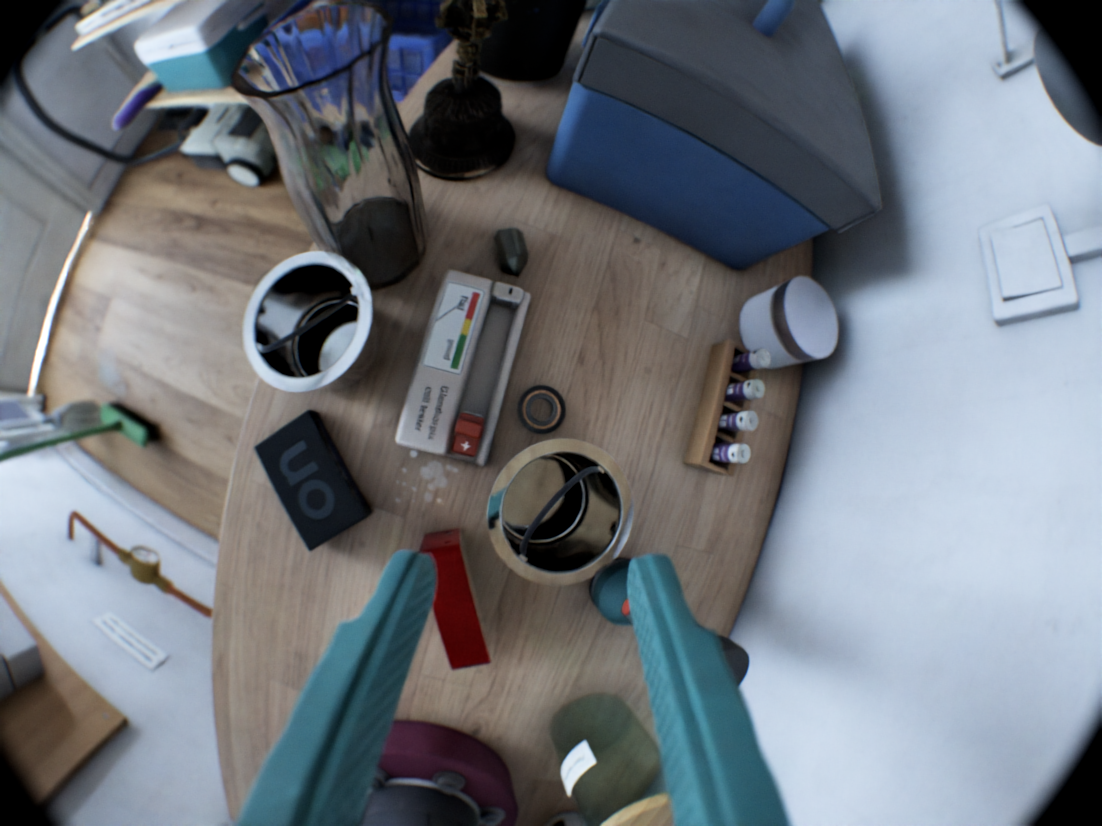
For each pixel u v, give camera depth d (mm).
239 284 1023
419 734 257
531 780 292
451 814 203
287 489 249
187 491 962
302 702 58
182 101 537
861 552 234
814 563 277
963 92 127
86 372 859
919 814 70
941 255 200
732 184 236
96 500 696
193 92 538
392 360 290
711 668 71
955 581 144
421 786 224
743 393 294
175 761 246
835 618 232
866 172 179
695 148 217
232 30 419
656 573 105
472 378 293
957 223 178
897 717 137
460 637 232
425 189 299
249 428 266
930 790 76
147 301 938
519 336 291
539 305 312
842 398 302
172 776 217
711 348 338
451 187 303
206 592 719
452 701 285
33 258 564
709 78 158
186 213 971
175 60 395
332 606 272
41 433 612
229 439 1005
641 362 326
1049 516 86
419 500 290
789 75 173
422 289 296
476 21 159
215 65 467
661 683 74
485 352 295
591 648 309
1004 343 139
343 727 55
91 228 842
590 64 175
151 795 158
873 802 108
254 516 263
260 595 260
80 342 848
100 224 857
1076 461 72
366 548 280
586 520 298
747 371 321
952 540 158
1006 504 122
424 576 108
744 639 317
